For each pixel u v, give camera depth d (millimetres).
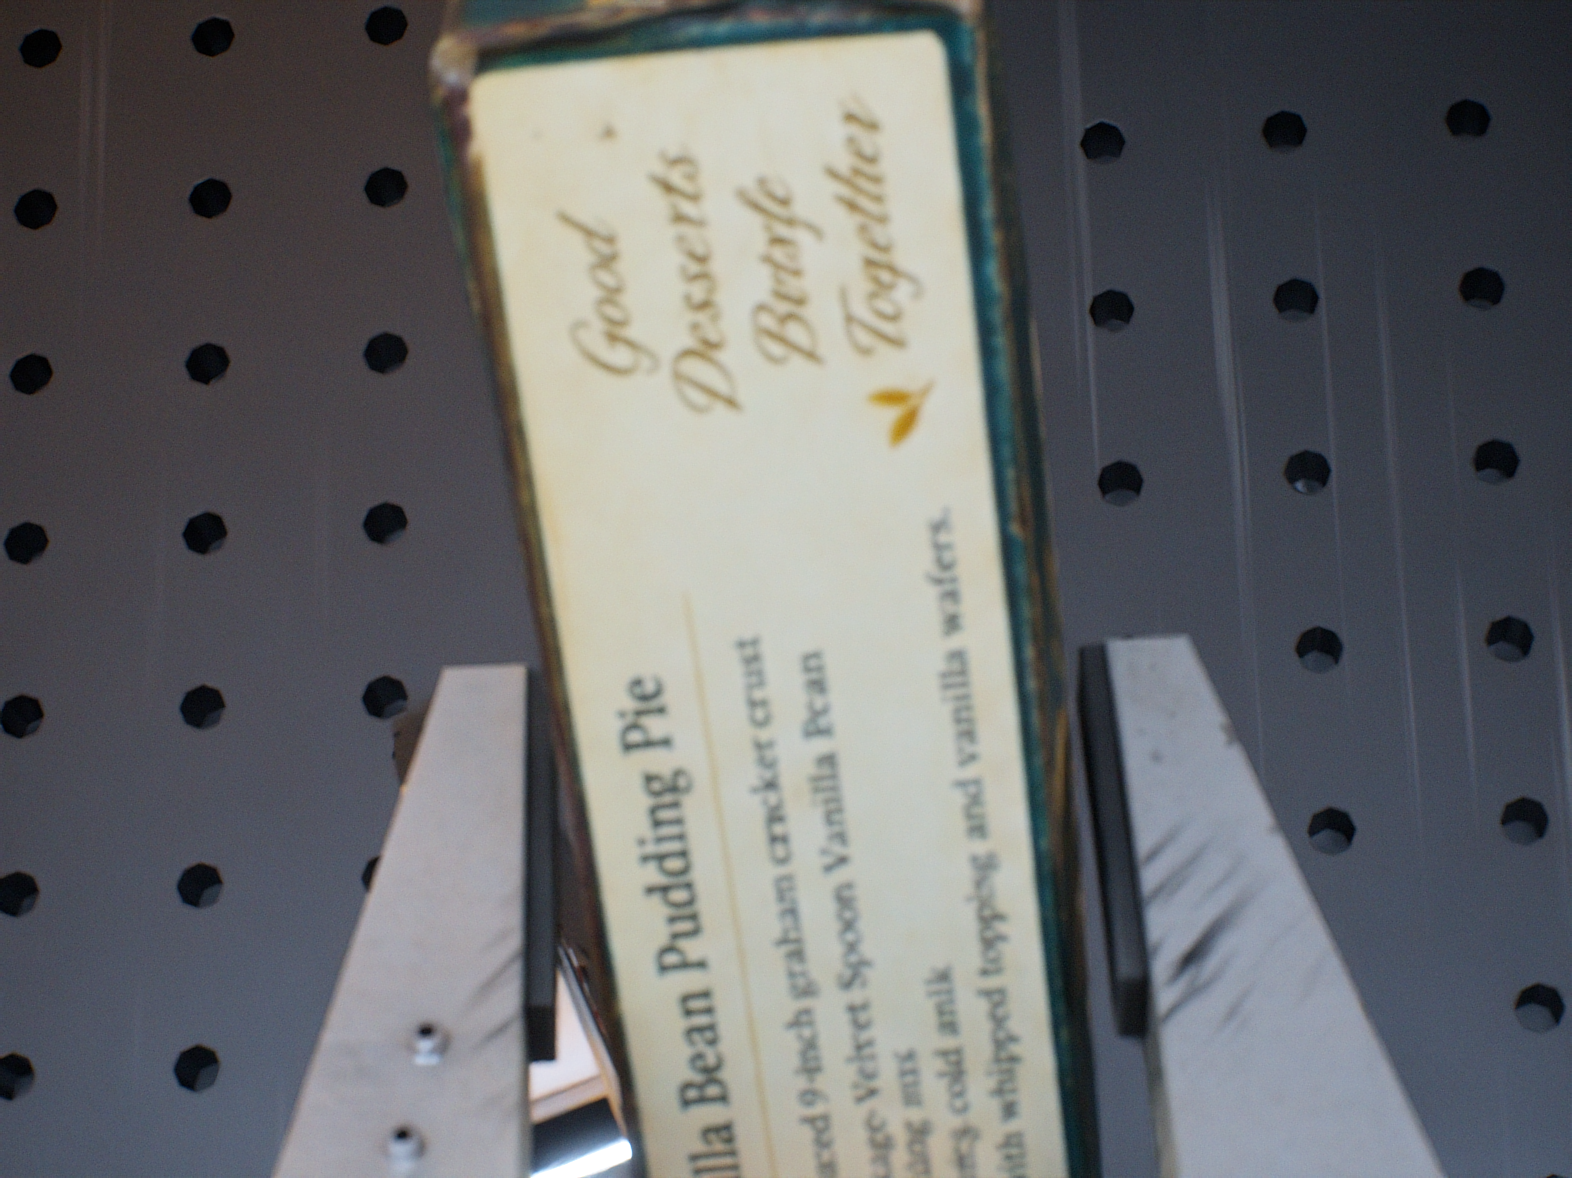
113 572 582
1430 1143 541
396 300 590
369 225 594
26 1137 558
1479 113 587
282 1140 555
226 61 603
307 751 571
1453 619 562
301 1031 559
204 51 612
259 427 586
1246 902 284
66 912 567
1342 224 580
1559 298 574
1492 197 579
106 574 582
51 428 589
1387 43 587
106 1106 559
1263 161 584
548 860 290
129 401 589
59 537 584
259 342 590
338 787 569
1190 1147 267
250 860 567
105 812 571
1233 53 589
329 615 577
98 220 598
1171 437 573
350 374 587
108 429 588
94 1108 559
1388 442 570
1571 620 560
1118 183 585
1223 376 575
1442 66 586
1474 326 574
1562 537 563
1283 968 279
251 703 574
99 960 565
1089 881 555
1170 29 591
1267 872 286
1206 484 570
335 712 572
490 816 292
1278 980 278
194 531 587
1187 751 295
